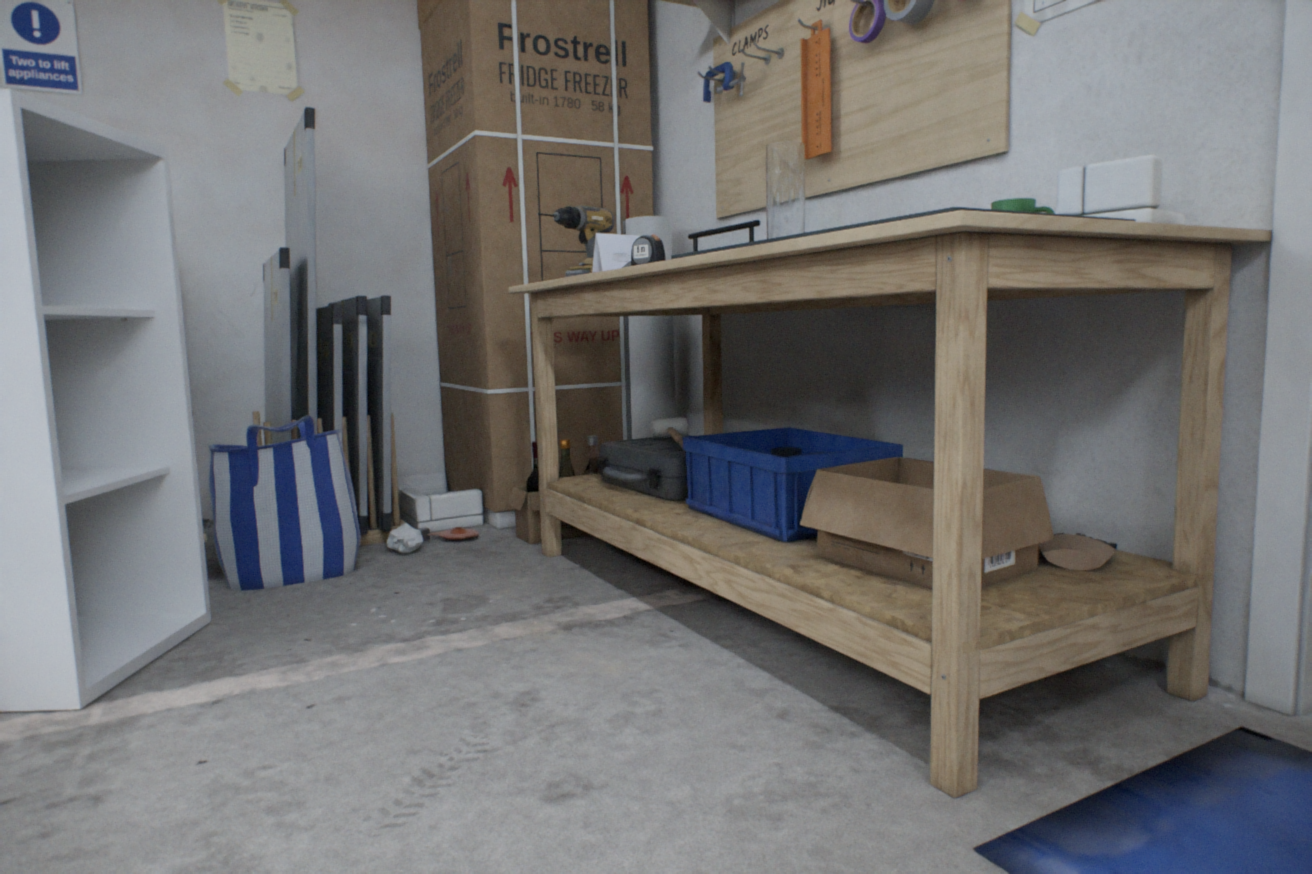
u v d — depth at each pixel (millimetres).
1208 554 1394
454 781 1225
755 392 2587
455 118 2786
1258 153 1342
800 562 1522
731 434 2043
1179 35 1431
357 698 1515
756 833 1080
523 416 2779
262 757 1310
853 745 1299
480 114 2621
